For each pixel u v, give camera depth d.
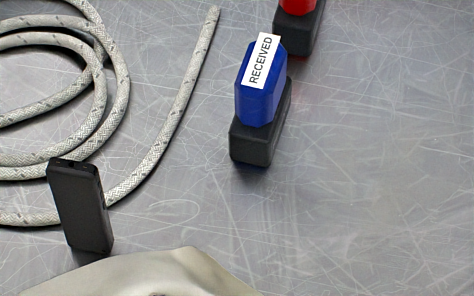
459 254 0.704
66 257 0.708
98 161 0.748
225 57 0.795
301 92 0.777
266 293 0.691
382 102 0.771
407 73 0.784
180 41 0.804
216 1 0.824
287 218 0.721
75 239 0.698
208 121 0.764
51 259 0.707
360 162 0.744
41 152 0.741
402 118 0.763
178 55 0.797
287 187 0.734
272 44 0.696
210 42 0.803
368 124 0.761
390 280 0.695
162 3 0.824
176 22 0.814
